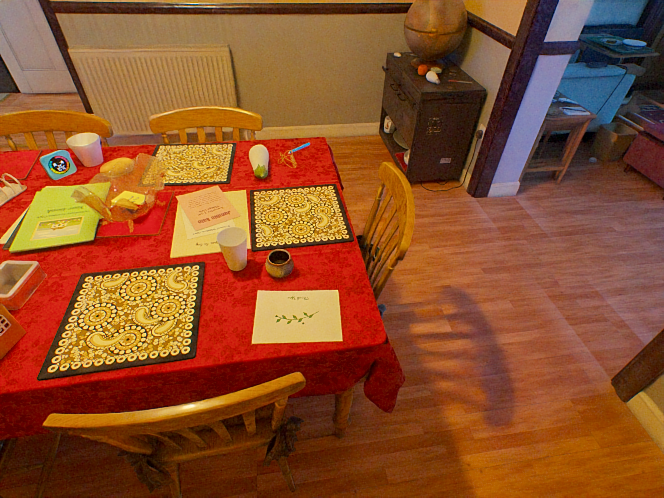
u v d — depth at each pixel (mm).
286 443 1039
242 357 875
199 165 1482
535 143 2547
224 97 2831
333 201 1329
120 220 1221
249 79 2898
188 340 900
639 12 3738
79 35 2552
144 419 670
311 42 2795
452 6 2324
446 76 2519
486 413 1550
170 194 1333
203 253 1121
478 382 1649
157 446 1005
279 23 2683
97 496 1308
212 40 2688
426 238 2344
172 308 968
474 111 2451
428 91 2314
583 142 3349
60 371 835
